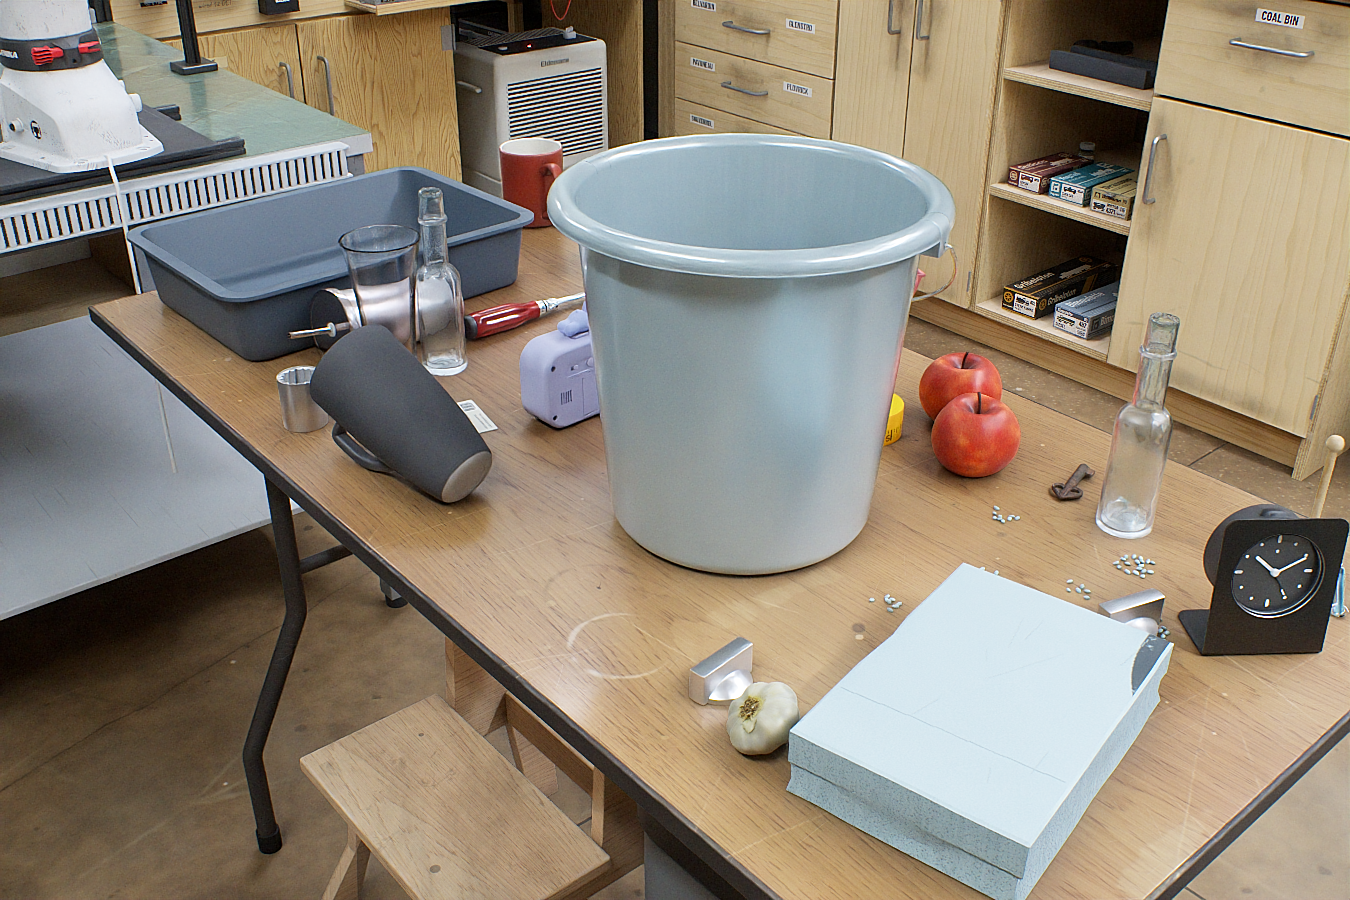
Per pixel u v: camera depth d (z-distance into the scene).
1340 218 2.341
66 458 2.166
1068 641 0.830
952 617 0.851
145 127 1.749
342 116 3.103
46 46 1.580
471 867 1.395
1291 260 2.436
